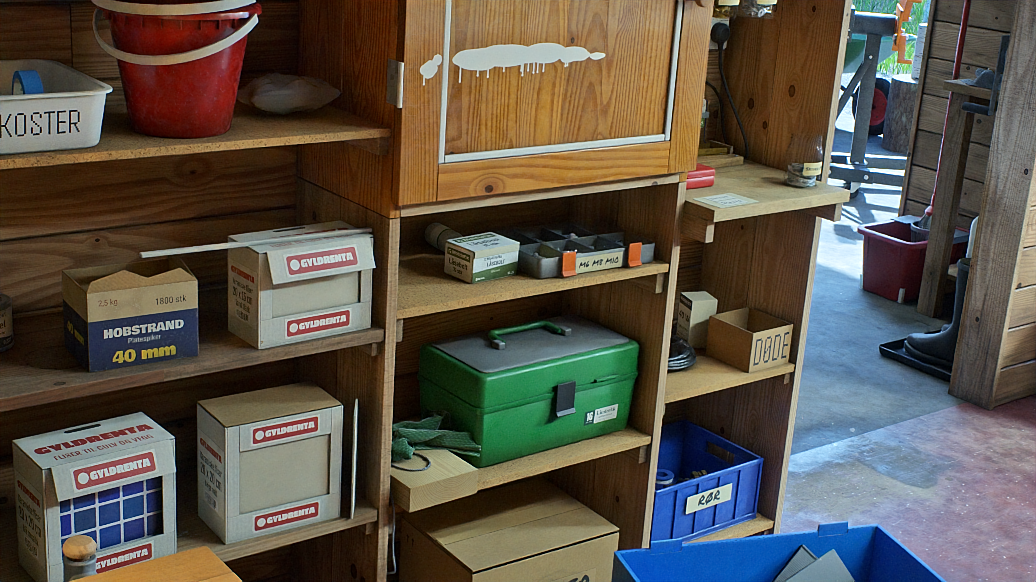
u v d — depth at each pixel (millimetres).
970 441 3928
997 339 4100
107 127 2090
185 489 2454
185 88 2011
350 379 2443
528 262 2553
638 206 2742
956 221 4888
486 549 2726
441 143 2254
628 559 2732
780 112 2955
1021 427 4051
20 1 2128
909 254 5038
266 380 2591
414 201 2253
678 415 3332
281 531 2331
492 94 2296
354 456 2356
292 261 2175
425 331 2785
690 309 3046
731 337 2976
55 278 2285
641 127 2520
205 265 2444
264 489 2293
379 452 2397
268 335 2200
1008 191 4001
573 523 2853
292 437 2289
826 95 2849
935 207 4896
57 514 2068
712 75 3063
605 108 2455
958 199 4857
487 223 2800
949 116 4798
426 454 2543
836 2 2795
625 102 2479
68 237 2279
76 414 2378
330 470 2353
